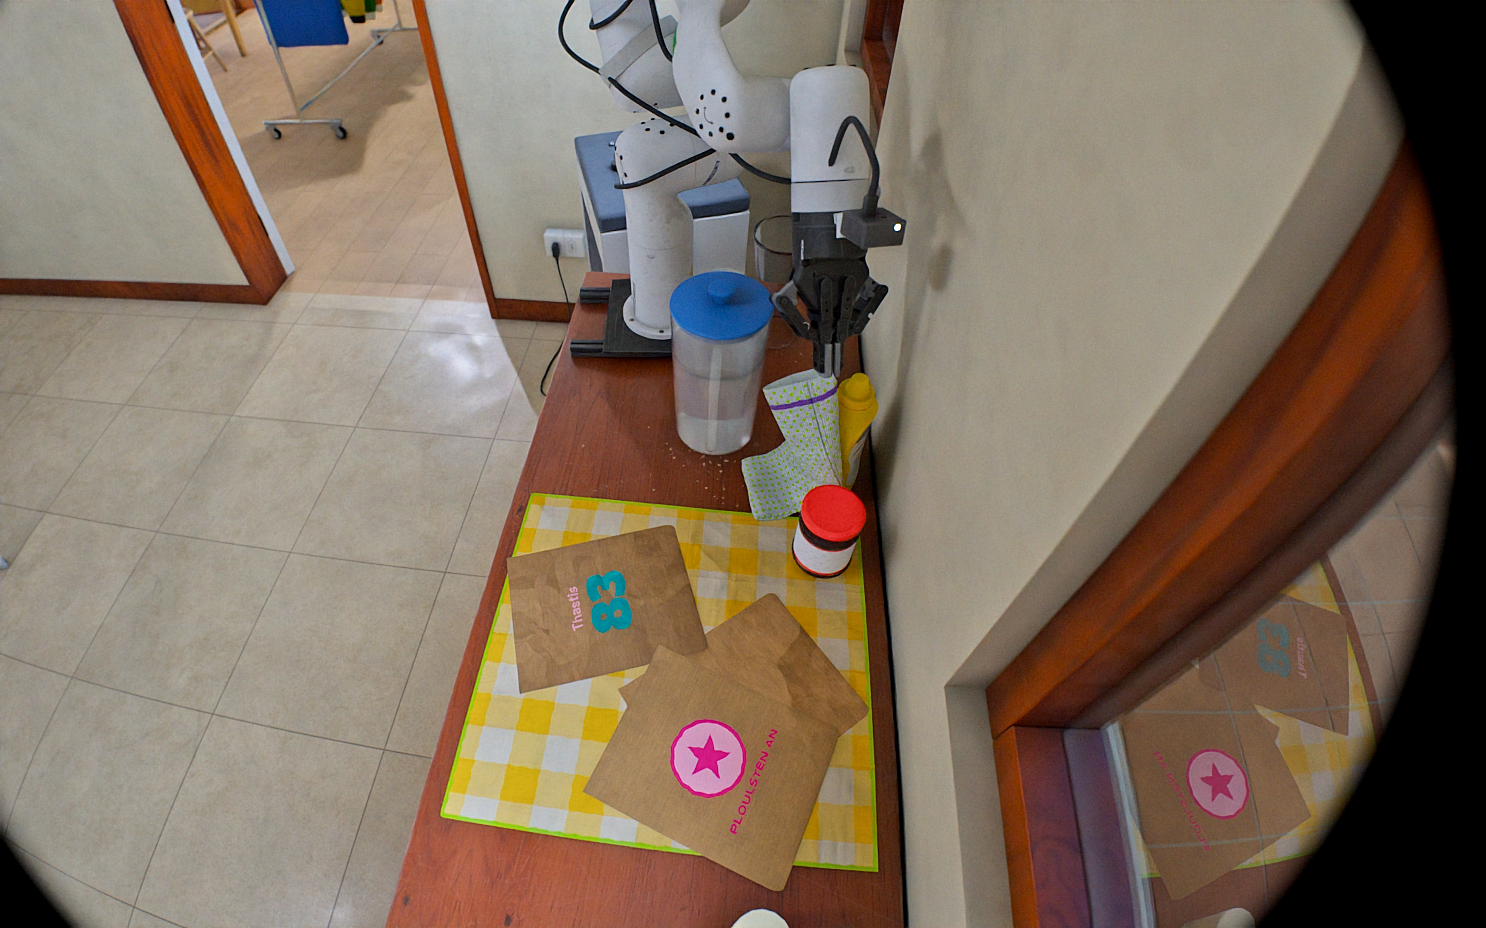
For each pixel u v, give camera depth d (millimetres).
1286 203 224
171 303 2557
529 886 596
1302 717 1405
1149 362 315
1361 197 213
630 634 761
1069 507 385
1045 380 431
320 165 3255
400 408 2153
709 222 1422
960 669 541
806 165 642
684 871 604
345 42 3338
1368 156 202
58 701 1501
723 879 598
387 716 1511
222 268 2419
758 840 618
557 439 956
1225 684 1484
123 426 2123
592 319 1128
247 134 3547
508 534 854
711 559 823
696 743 679
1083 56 391
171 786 1386
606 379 1034
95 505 1908
